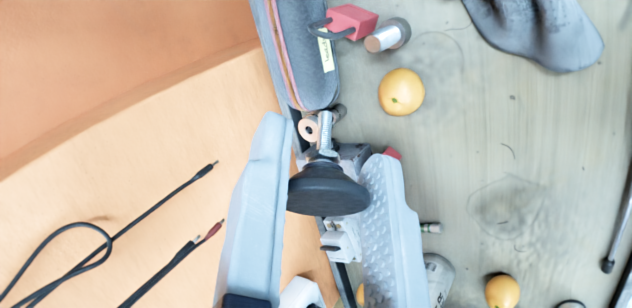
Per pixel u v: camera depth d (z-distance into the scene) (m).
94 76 0.457
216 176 0.427
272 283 0.088
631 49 0.225
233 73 0.431
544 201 0.349
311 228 0.611
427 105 0.368
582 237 0.343
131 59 0.505
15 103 0.360
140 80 0.525
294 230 0.571
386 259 0.116
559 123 0.298
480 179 0.382
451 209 0.427
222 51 0.617
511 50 0.281
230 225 0.104
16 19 0.337
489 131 0.345
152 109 0.342
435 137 0.385
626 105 0.251
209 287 0.429
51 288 0.238
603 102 0.263
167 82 0.407
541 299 0.421
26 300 0.219
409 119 0.391
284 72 0.374
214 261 0.434
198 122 0.395
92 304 0.296
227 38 0.669
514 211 0.378
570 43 0.226
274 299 0.085
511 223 0.388
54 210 0.263
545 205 0.351
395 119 0.401
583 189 0.316
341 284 0.621
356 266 0.600
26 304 0.238
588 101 0.271
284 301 0.533
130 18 0.490
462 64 0.322
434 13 0.309
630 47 0.224
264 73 0.478
